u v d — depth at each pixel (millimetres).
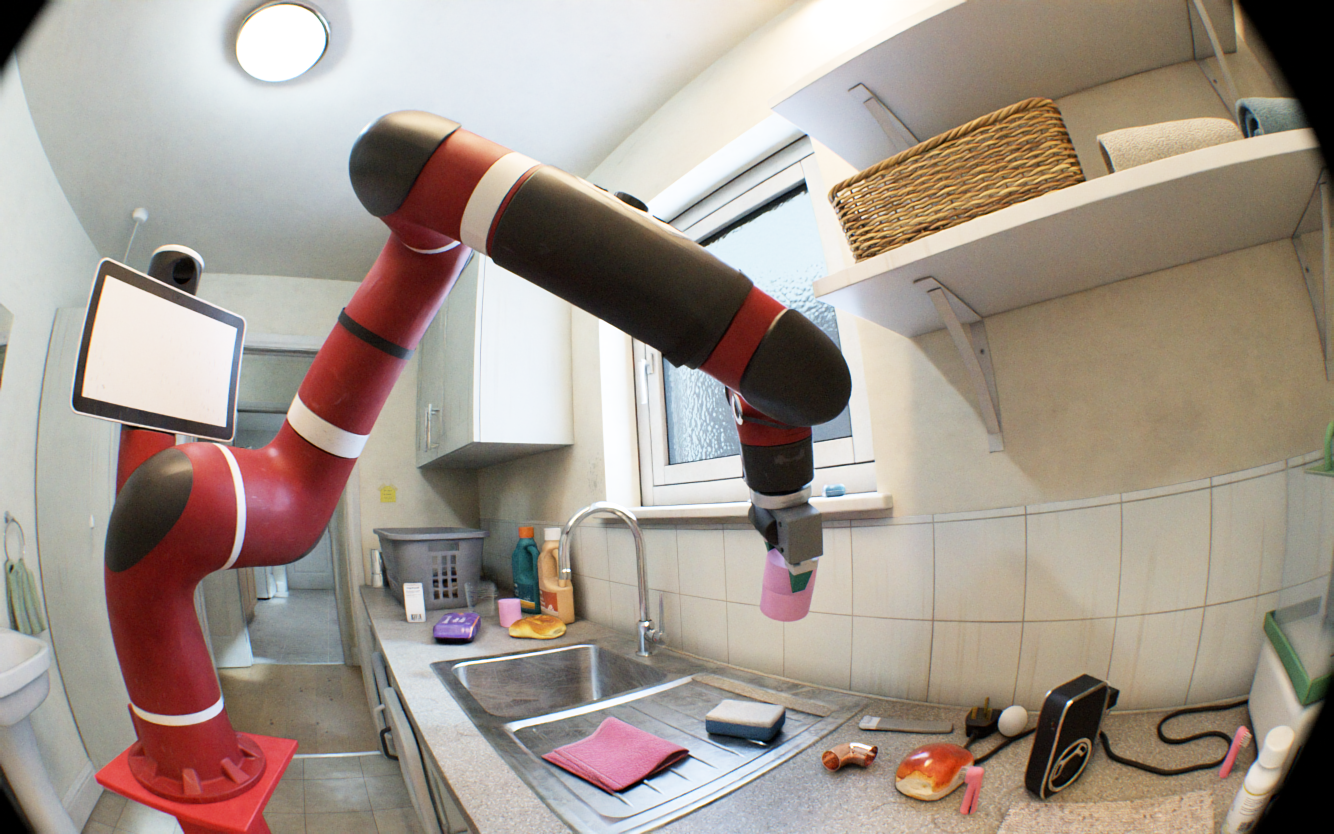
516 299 1477
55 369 759
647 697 803
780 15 835
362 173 320
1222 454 253
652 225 343
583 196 331
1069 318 456
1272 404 173
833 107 549
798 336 359
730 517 983
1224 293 234
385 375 497
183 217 1147
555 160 1448
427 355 2052
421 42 840
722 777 491
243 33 534
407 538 1472
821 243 944
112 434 957
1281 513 146
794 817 382
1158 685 275
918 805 340
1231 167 104
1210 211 174
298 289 1903
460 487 2288
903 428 684
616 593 1299
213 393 423
